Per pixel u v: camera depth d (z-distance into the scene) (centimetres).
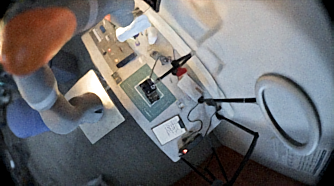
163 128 74.4
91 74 71.4
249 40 34.3
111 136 136.7
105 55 72.1
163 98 76.4
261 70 37.4
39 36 7.5
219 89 74.3
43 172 89.9
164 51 79.6
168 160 146.1
